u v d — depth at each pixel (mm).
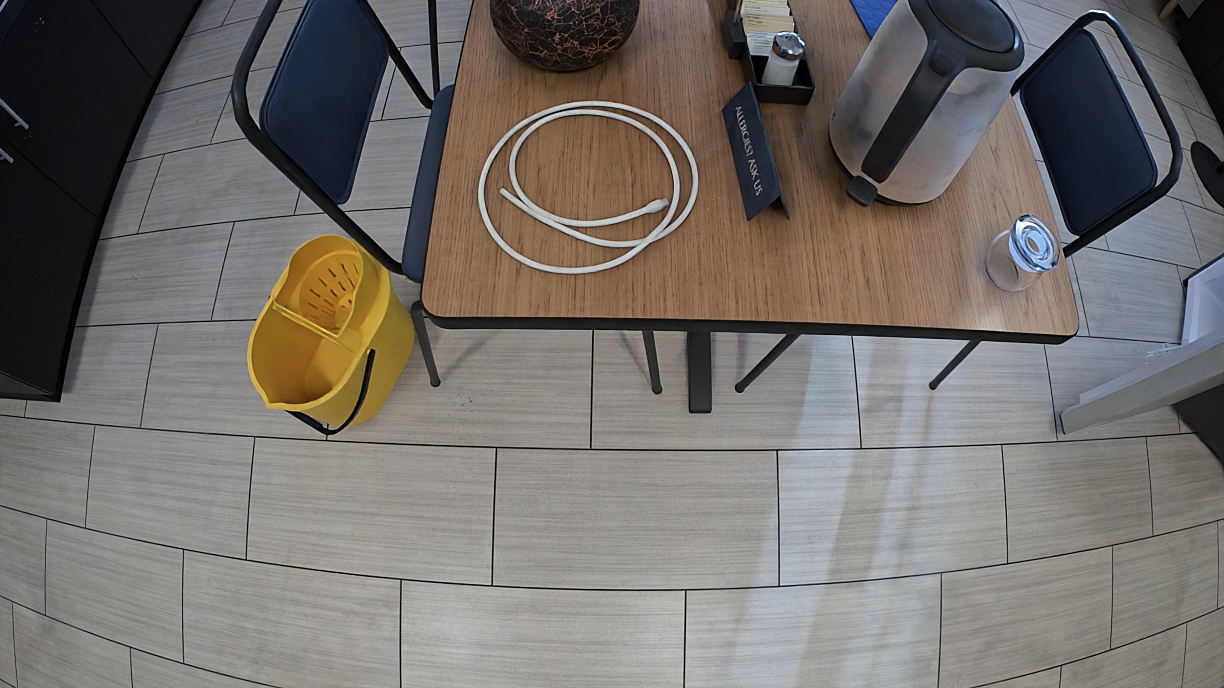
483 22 725
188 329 1408
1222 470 1294
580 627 1233
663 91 690
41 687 1114
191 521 1276
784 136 674
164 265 1461
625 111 681
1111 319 1426
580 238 631
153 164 1563
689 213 644
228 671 1181
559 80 694
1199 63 1700
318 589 1244
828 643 1218
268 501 1295
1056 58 792
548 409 1356
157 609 1211
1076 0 1850
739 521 1292
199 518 1279
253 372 1110
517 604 1245
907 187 597
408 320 1340
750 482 1314
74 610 1192
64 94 1131
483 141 670
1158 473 1301
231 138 1574
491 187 653
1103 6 1864
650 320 613
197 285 1442
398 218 1484
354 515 1291
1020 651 1192
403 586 1251
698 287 621
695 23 724
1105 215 745
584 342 1397
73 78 1150
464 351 1391
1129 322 1425
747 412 1355
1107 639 1183
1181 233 1525
